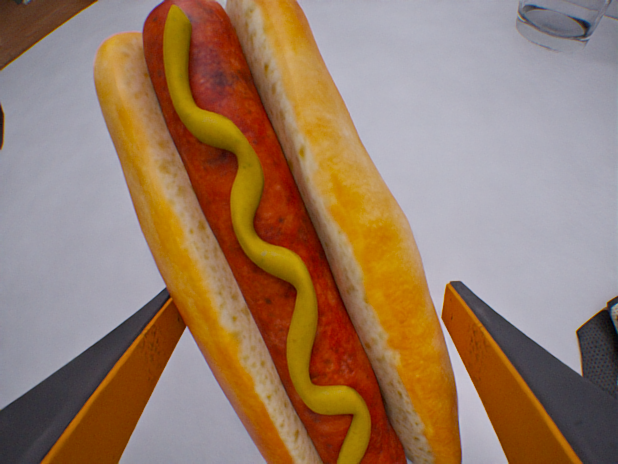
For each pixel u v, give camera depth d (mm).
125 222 224
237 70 71
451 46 267
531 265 169
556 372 56
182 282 76
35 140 299
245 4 67
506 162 202
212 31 67
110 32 393
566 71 237
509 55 253
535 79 236
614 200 178
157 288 196
